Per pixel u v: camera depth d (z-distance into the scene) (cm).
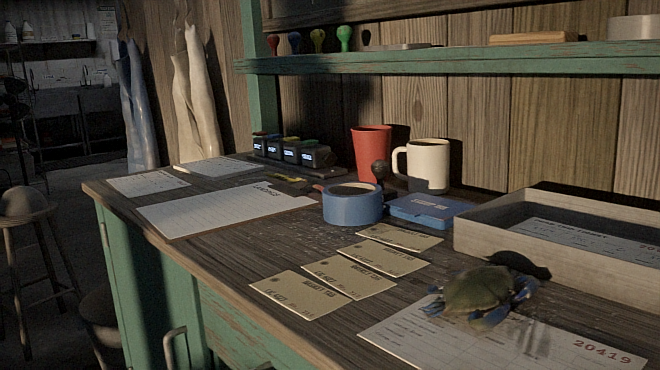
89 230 371.7
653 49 54.7
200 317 78.9
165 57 206.1
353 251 68.6
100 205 116.3
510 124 88.0
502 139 89.1
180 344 88.3
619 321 47.8
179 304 83.7
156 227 81.9
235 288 59.8
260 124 140.5
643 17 56.6
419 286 57.7
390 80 107.9
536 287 52.3
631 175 72.8
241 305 57.7
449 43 93.8
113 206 97.9
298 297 56.5
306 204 90.0
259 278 62.2
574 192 80.4
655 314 48.4
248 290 59.1
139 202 99.2
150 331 103.8
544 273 57.0
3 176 475.8
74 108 667.0
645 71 55.8
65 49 702.9
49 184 528.7
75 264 308.3
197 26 176.6
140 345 114.4
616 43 57.7
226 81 167.5
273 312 53.7
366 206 78.0
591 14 72.6
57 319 241.0
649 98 68.8
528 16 80.4
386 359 44.4
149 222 85.1
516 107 85.5
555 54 63.7
